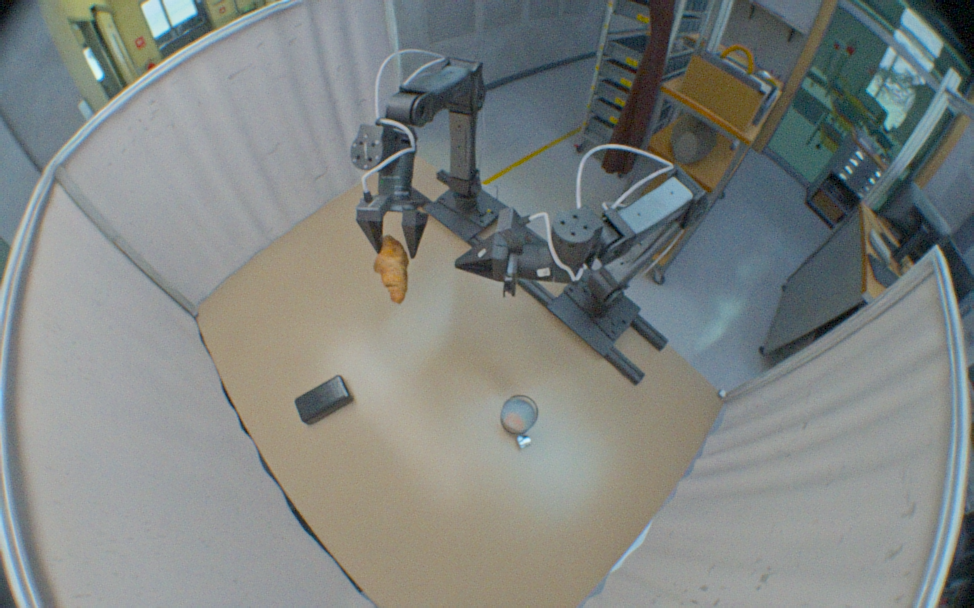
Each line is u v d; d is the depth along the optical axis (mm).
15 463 99
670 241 1774
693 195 550
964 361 103
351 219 1071
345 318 908
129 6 1687
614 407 800
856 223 1156
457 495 712
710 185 1293
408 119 513
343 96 867
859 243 1052
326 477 721
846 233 1254
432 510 696
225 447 609
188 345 736
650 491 703
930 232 672
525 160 2435
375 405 803
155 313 642
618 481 719
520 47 2768
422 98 500
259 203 906
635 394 813
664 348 868
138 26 2063
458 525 682
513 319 907
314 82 764
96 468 224
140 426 373
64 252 326
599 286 754
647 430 771
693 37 2247
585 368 846
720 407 788
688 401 800
